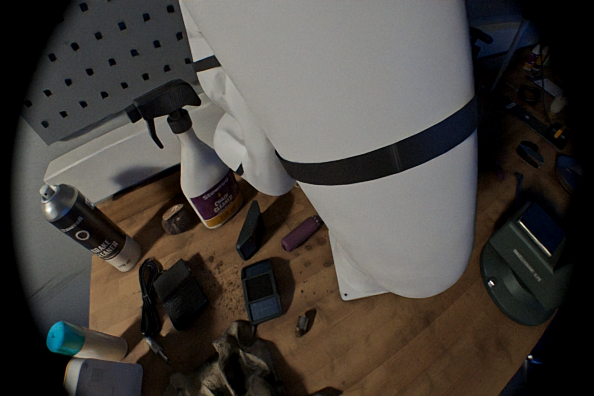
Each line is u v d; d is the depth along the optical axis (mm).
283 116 67
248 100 74
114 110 330
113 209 443
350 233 100
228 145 254
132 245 402
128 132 347
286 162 87
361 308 352
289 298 368
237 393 282
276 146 87
